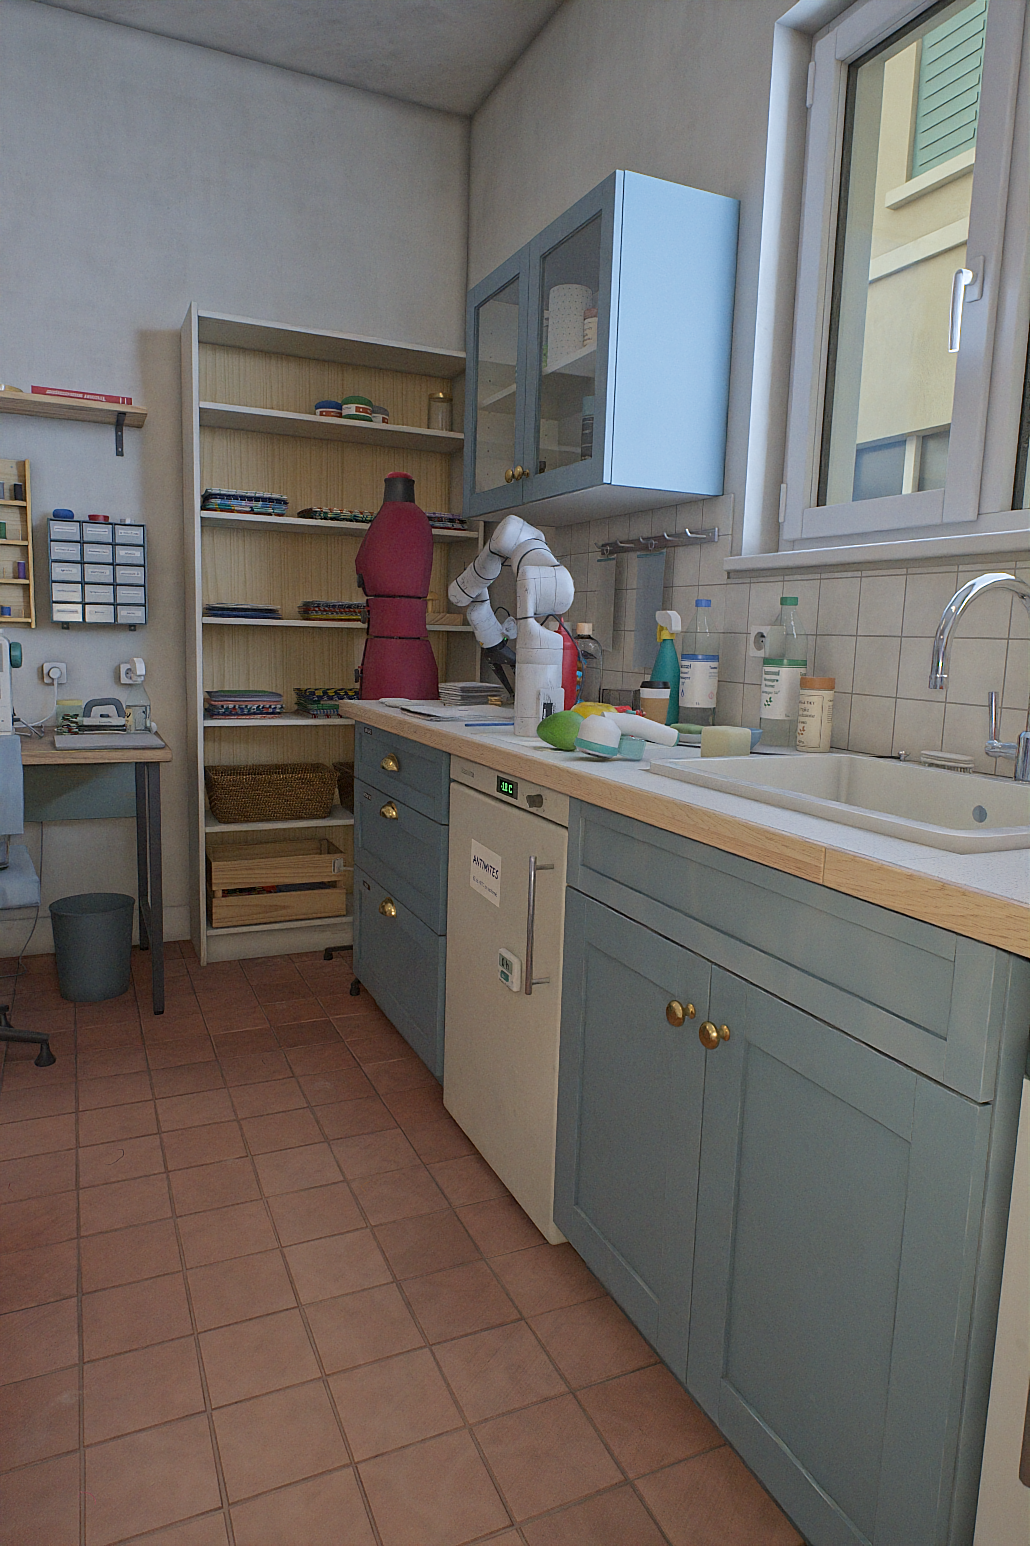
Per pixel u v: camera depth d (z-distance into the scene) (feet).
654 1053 4.452
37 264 9.627
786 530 6.843
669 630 7.216
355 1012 9.152
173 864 10.975
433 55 9.993
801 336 6.646
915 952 3.042
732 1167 3.896
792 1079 3.589
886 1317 3.199
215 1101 7.364
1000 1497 2.931
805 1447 3.584
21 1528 3.866
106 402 9.355
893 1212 3.158
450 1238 5.798
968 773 4.686
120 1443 4.279
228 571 10.698
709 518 7.223
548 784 4.977
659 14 7.663
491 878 6.142
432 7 9.224
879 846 3.183
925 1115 2.992
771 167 6.586
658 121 7.720
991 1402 2.951
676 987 4.226
